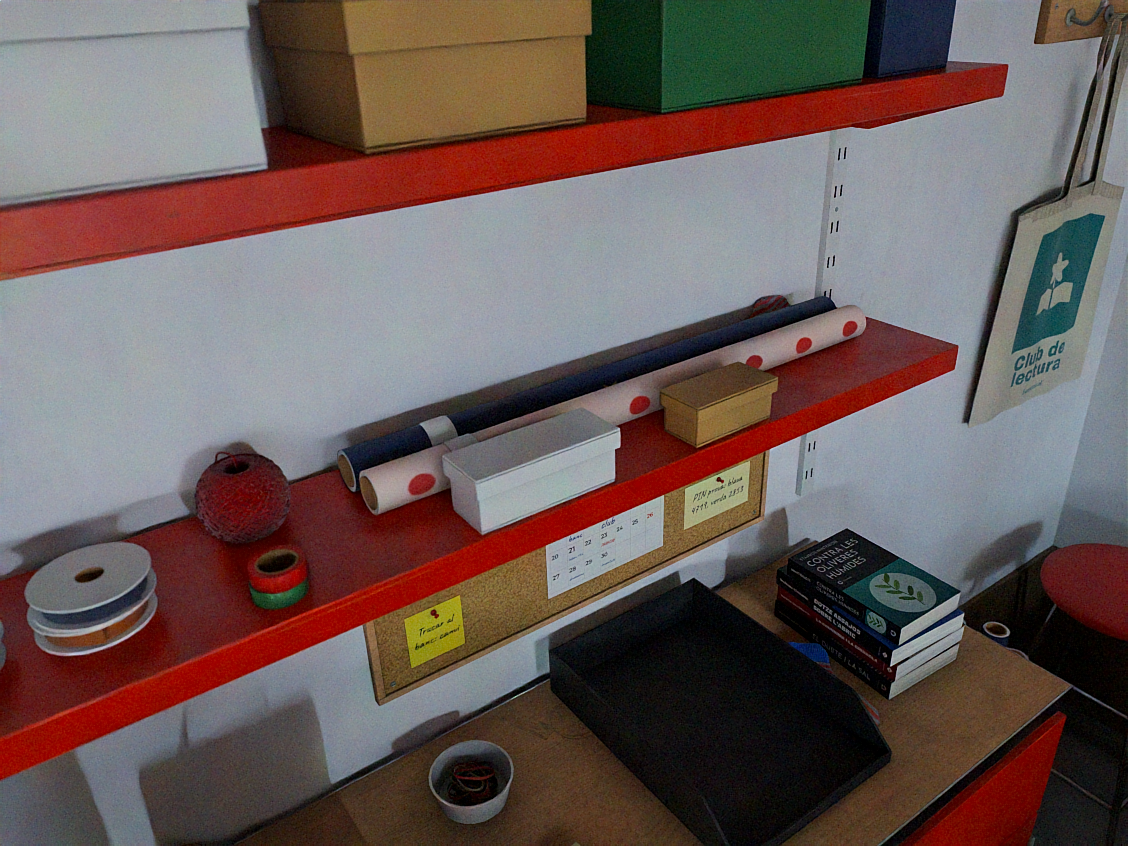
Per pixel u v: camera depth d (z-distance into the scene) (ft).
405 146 2.069
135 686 2.103
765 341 3.520
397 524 2.676
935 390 5.195
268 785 3.356
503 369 3.311
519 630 3.809
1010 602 6.915
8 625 2.312
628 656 4.101
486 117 2.163
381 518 2.709
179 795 3.140
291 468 2.945
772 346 3.519
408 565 2.485
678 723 3.724
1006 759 3.676
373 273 2.870
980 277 5.044
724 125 2.558
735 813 3.316
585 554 3.880
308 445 2.952
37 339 2.373
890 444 5.114
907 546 5.677
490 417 3.031
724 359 3.392
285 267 2.696
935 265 4.737
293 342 2.795
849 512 5.115
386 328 2.967
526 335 3.317
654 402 3.206
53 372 2.424
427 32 1.992
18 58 1.590
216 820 3.272
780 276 4.038
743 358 3.434
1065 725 7.421
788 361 3.624
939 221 4.615
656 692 3.889
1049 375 5.758
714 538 4.380
